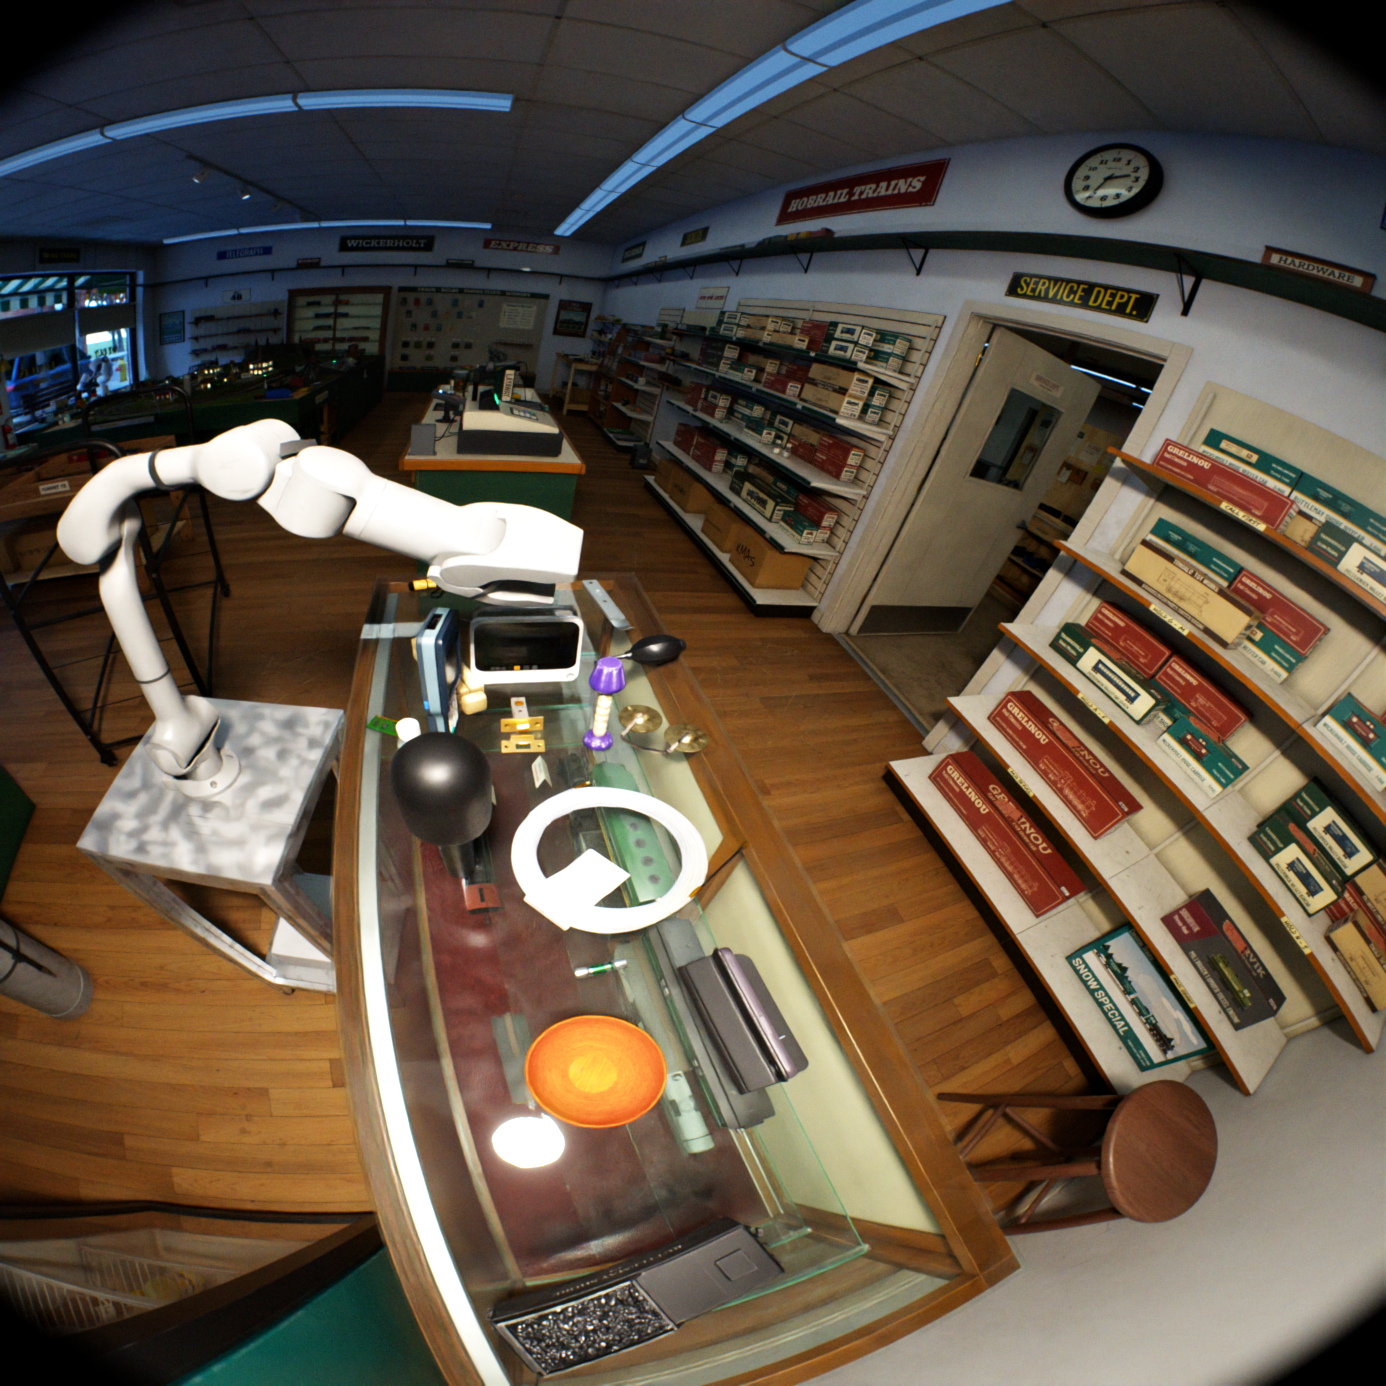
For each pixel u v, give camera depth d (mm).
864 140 1645
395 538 414
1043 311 1468
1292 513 839
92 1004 763
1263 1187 334
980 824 1839
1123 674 1341
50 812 1115
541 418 1999
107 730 1450
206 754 591
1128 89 501
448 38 765
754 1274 226
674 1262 231
